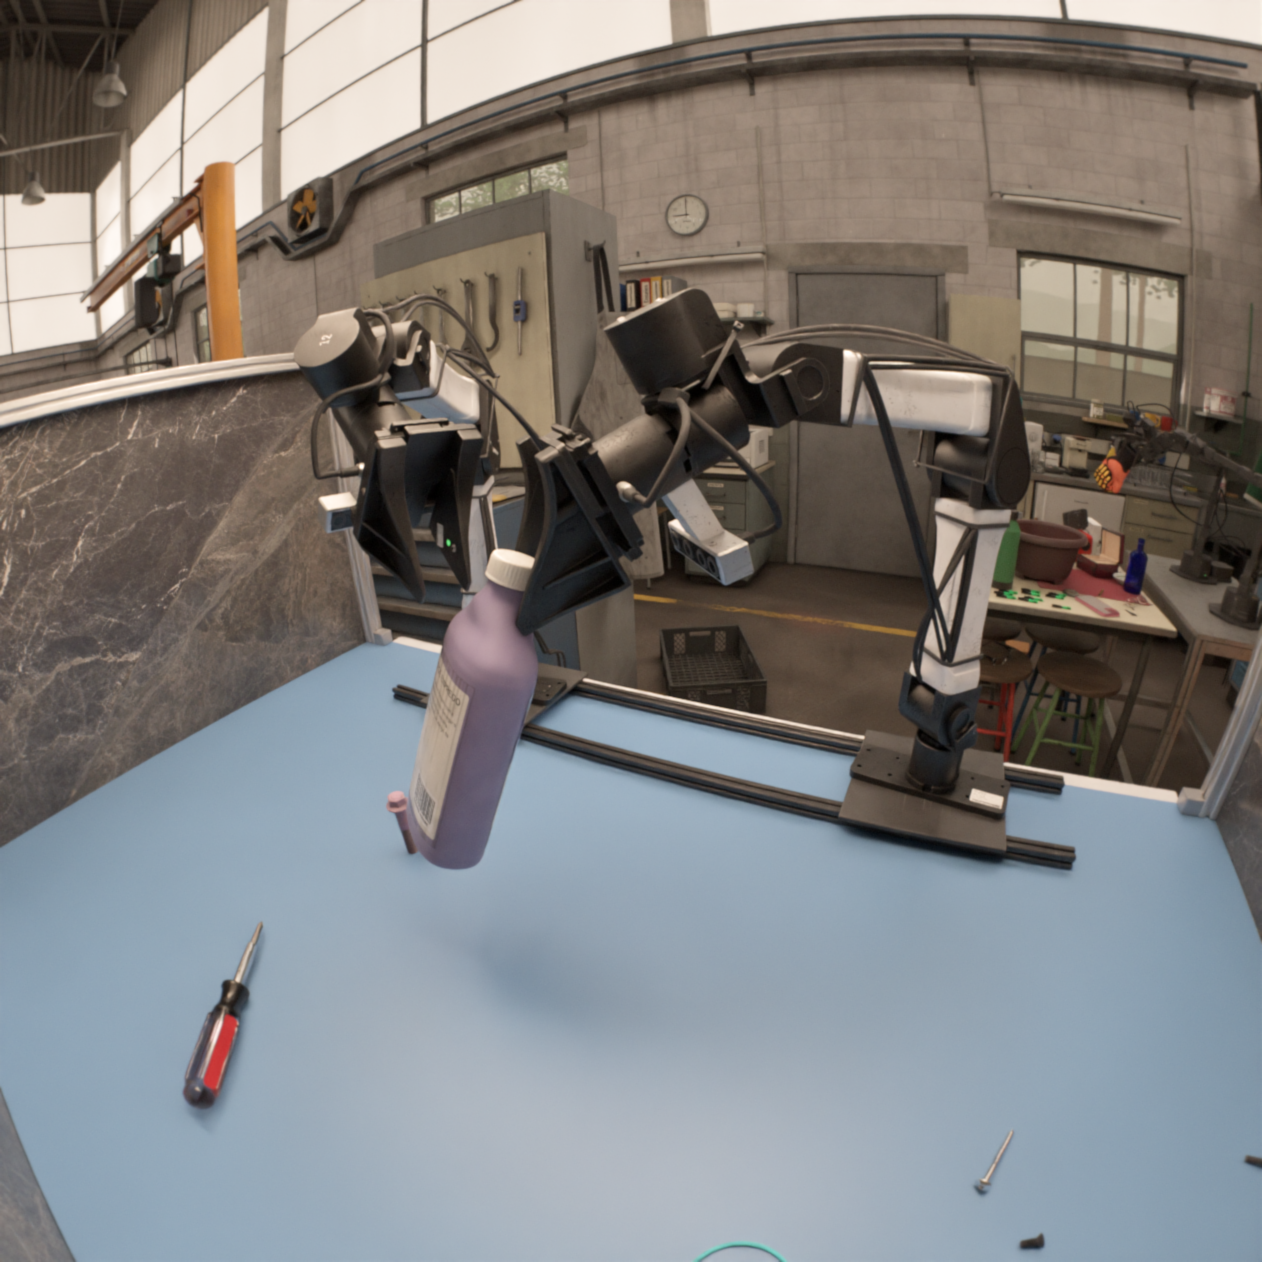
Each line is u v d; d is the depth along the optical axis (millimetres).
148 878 564
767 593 3803
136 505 737
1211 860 489
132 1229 211
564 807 724
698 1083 390
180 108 5409
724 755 811
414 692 974
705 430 373
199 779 763
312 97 4539
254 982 458
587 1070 405
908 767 694
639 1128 356
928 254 3105
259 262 5588
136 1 4536
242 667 964
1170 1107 268
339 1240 252
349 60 4185
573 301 1743
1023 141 2488
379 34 3940
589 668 2202
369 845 656
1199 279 2301
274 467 958
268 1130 322
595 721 908
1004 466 476
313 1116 343
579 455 354
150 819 667
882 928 517
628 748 838
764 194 3383
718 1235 273
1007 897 523
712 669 2859
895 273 3249
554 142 3775
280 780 771
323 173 4888
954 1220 251
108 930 478
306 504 1037
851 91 2809
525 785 767
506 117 3819
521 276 1619
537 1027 444
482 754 409
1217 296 2278
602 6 3193
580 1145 343
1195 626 1250
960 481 519
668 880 605
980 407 459
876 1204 277
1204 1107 255
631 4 3113
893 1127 331
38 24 3994
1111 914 468
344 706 970
